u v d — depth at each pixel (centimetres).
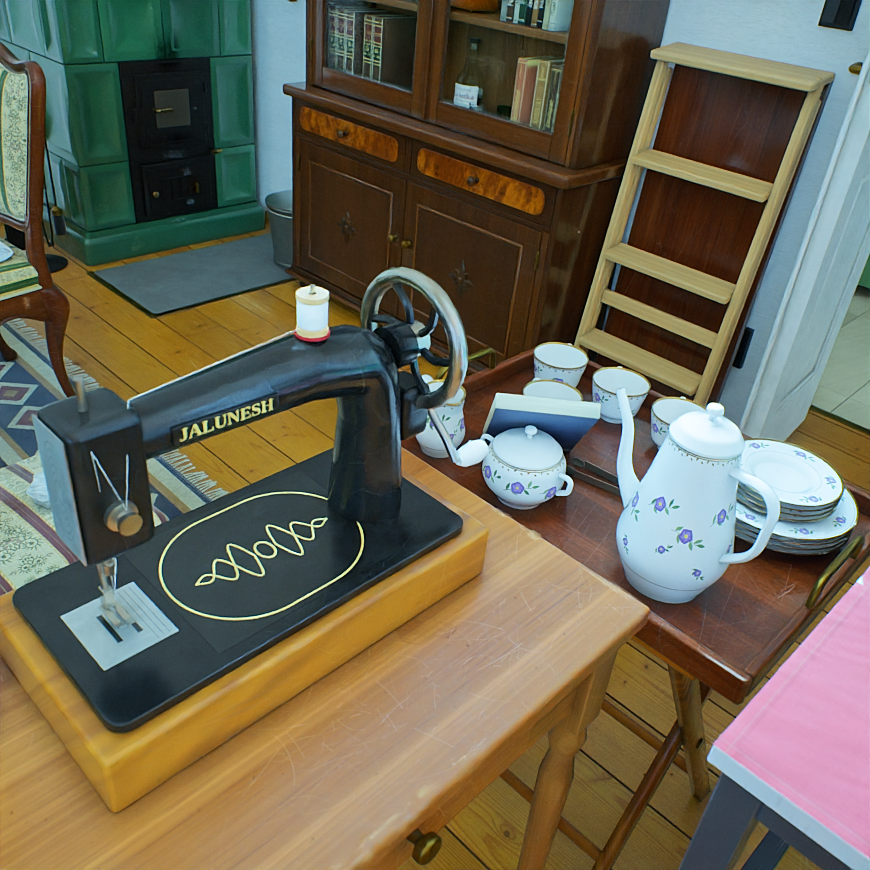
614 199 230.0
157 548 71.0
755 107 202.6
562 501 105.1
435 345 263.8
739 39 203.1
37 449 211.1
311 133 272.8
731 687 80.4
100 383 242.2
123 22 285.3
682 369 224.9
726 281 212.8
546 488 99.1
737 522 98.8
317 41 263.3
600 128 212.0
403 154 246.3
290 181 350.1
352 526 75.7
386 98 250.4
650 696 162.6
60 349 213.2
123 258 319.6
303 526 75.1
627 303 231.9
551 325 235.5
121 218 314.9
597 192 222.3
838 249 199.6
